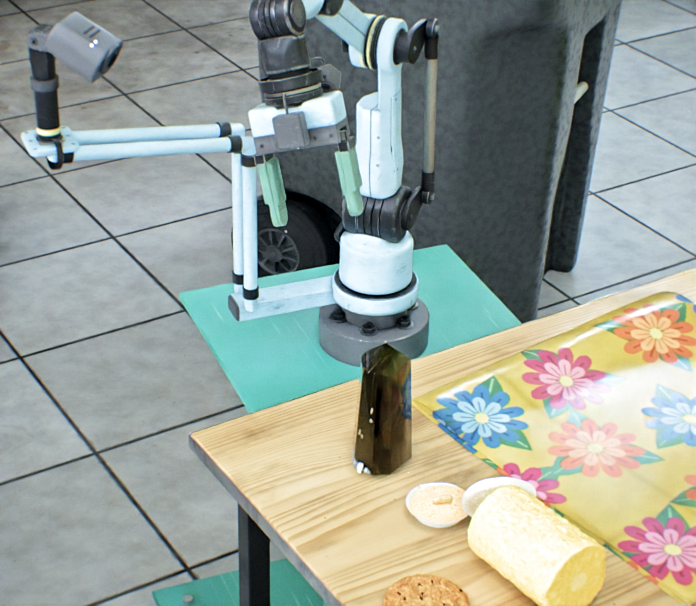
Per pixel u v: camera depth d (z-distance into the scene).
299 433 1.787
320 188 3.275
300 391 2.067
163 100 4.486
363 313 2.096
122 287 3.545
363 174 2.017
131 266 3.631
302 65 1.613
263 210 3.418
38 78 1.788
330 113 1.609
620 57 4.861
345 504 1.674
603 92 3.406
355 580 1.567
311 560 1.593
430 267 2.369
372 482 1.709
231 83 4.608
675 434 1.796
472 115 3.031
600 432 1.796
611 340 1.947
